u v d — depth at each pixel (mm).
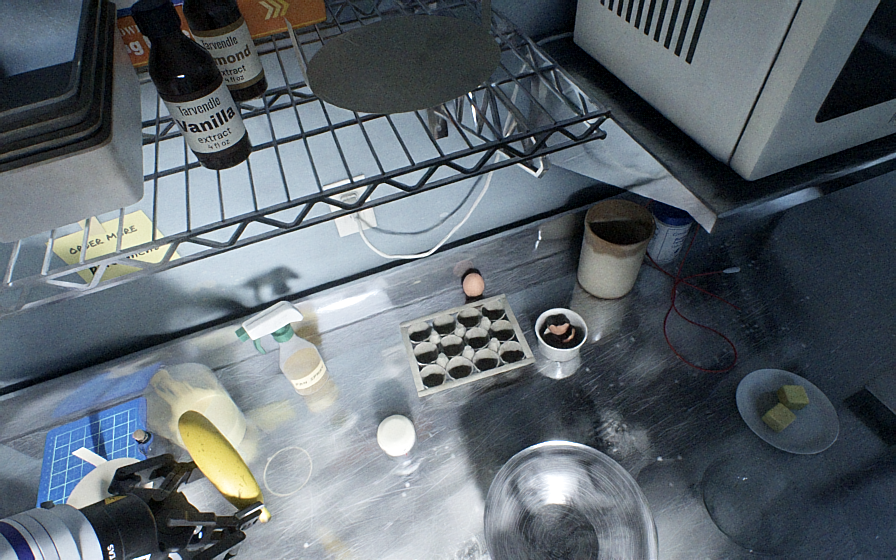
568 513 741
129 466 493
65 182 330
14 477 849
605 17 592
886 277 965
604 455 693
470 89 438
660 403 840
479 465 799
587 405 848
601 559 696
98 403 911
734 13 425
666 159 529
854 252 1009
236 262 845
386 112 427
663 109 548
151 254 771
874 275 970
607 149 668
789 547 693
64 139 296
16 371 848
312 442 846
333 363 942
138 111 443
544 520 738
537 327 898
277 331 769
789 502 729
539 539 722
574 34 666
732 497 739
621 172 653
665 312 955
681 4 477
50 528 364
